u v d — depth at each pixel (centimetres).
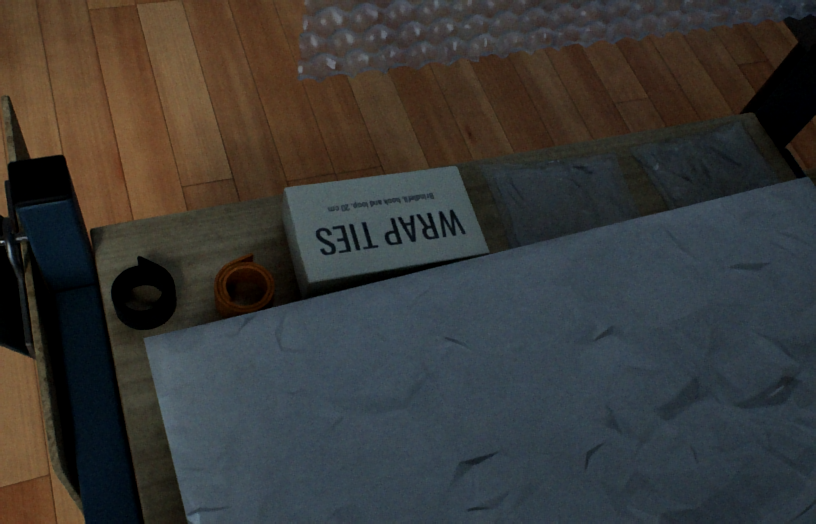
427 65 149.9
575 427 38.1
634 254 43.9
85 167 125.5
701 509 37.2
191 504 33.2
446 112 144.9
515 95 150.1
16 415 104.8
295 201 42.4
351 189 43.4
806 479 38.9
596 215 49.4
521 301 41.1
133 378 39.1
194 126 133.3
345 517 34.1
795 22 58.1
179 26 143.8
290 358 37.3
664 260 44.1
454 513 35.0
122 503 37.6
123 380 39.0
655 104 155.7
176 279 42.2
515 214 48.3
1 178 121.9
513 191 49.2
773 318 43.4
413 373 38.0
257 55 143.6
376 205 43.2
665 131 54.2
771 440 39.6
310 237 41.4
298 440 35.4
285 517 33.7
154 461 37.3
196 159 130.0
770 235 46.4
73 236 38.8
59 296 42.2
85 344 41.1
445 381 38.1
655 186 51.5
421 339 39.0
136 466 37.1
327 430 35.9
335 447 35.5
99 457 38.4
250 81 140.3
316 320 38.5
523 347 39.8
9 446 102.7
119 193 124.3
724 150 54.3
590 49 160.3
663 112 155.0
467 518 35.0
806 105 53.0
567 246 43.4
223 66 140.9
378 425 36.4
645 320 41.9
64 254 39.8
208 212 44.6
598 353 40.4
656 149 53.2
